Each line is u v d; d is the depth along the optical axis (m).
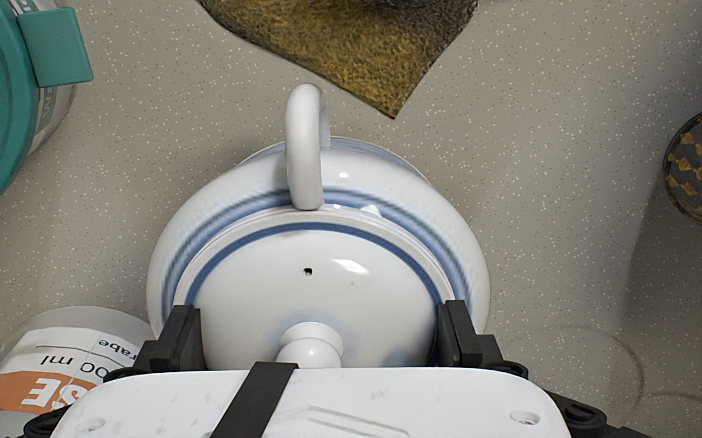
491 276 0.393
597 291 0.394
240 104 0.368
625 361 0.406
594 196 0.378
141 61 0.363
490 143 0.371
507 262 0.390
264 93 0.366
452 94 0.364
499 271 0.392
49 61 0.284
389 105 0.365
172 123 0.372
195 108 0.369
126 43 0.360
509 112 0.366
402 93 0.363
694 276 0.390
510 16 0.353
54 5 0.342
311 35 0.356
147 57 0.362
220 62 0.362
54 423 0.212
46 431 0.211
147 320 0.404
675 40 0.354
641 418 0.416
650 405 0.414
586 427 0.209
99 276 0.397
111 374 0.229
